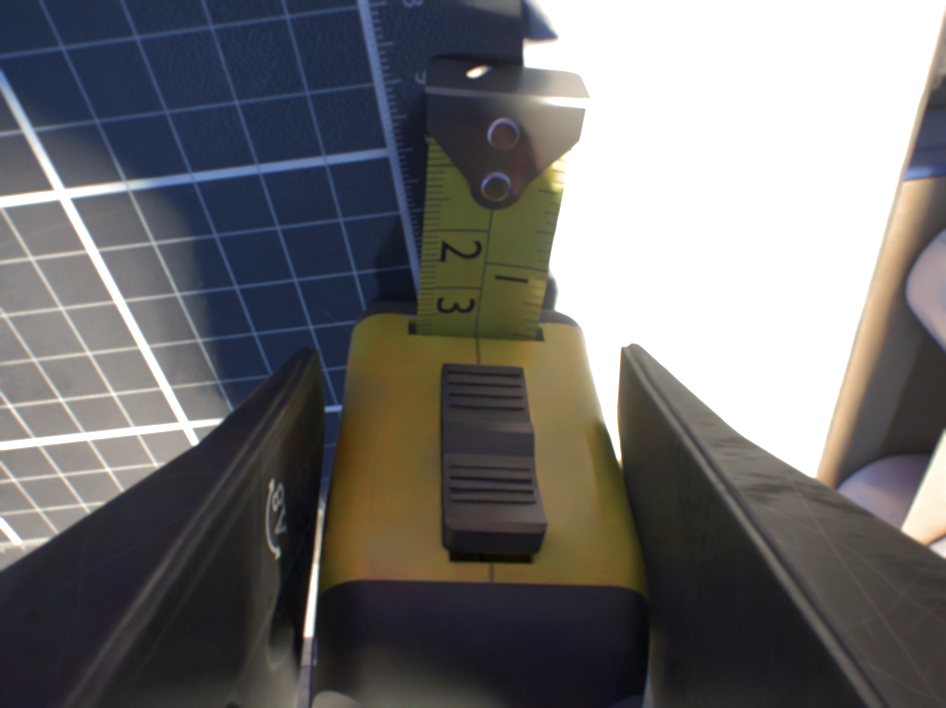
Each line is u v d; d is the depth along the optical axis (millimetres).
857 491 1152
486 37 96
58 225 112
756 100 106
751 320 133
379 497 88
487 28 95
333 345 129
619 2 96
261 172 107
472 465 89
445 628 80
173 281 119
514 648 81
